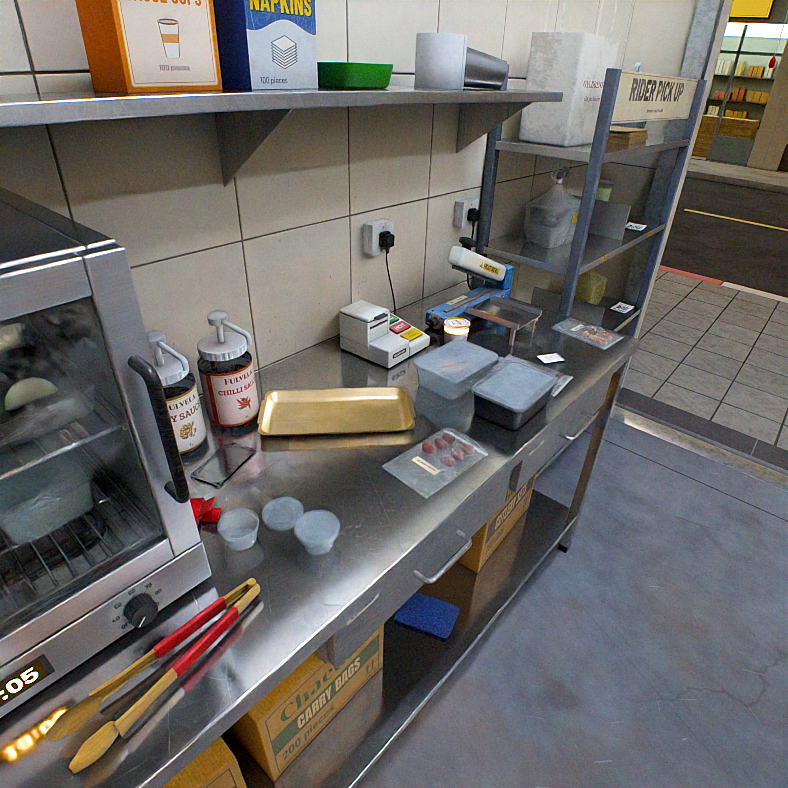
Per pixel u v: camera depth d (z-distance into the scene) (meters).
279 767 1.051
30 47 0.659
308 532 0.784
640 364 3.075
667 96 1.605
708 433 2.490
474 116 1.353
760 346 3.345
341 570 0.726
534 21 1.474
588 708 1.381
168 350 0.804
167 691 0.573
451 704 1.386
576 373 1.222
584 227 1.426
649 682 1.443
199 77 0.678
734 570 1.787
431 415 1.058
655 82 1.486
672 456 2.332
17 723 0.532
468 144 1.398
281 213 1.078
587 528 1.948
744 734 1.318
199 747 0.542
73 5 0.675
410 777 1.231
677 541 1.900
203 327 1.041
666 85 1.563
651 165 2.095
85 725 0.536
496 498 1.004
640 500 2.083
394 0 1.077
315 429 1.002
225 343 0.936
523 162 1.726
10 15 0.629
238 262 1.045
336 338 1.341
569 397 1.131
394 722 1.172
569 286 1.527
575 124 1.418
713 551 1.860
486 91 1.027
